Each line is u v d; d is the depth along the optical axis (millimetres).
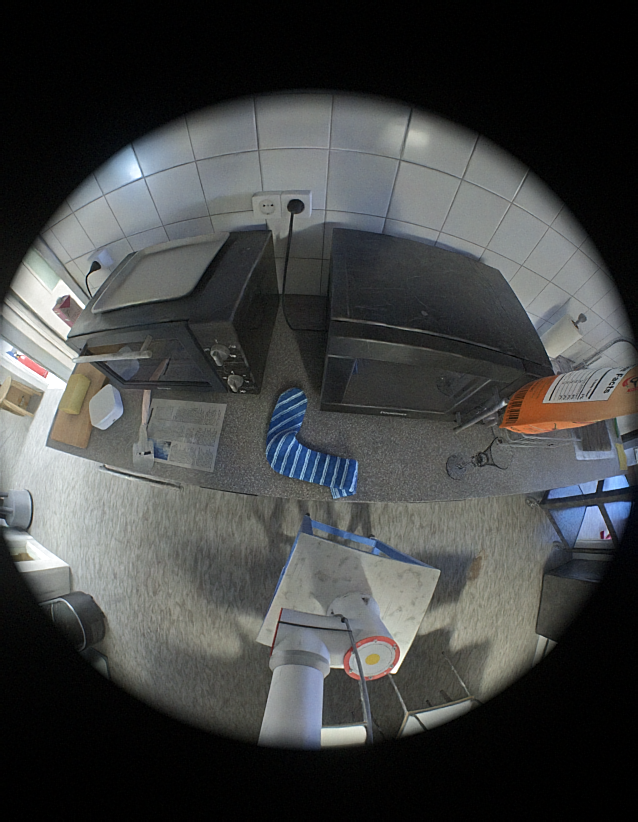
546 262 350
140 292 323
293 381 551
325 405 476
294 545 1027
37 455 1260
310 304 652
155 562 1097
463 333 286
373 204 369
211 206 373
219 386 479
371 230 437
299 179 325
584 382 97
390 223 409
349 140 234
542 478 469
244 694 776
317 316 633
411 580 507
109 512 1181
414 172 276
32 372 1299
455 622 986
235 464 475
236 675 840
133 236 401
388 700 764
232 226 435
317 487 464
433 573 512
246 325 359
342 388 400
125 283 340
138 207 325
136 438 485
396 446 500
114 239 389
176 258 362
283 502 1296
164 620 947
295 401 525
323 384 393
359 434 508
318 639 299
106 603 916
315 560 531
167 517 1216
